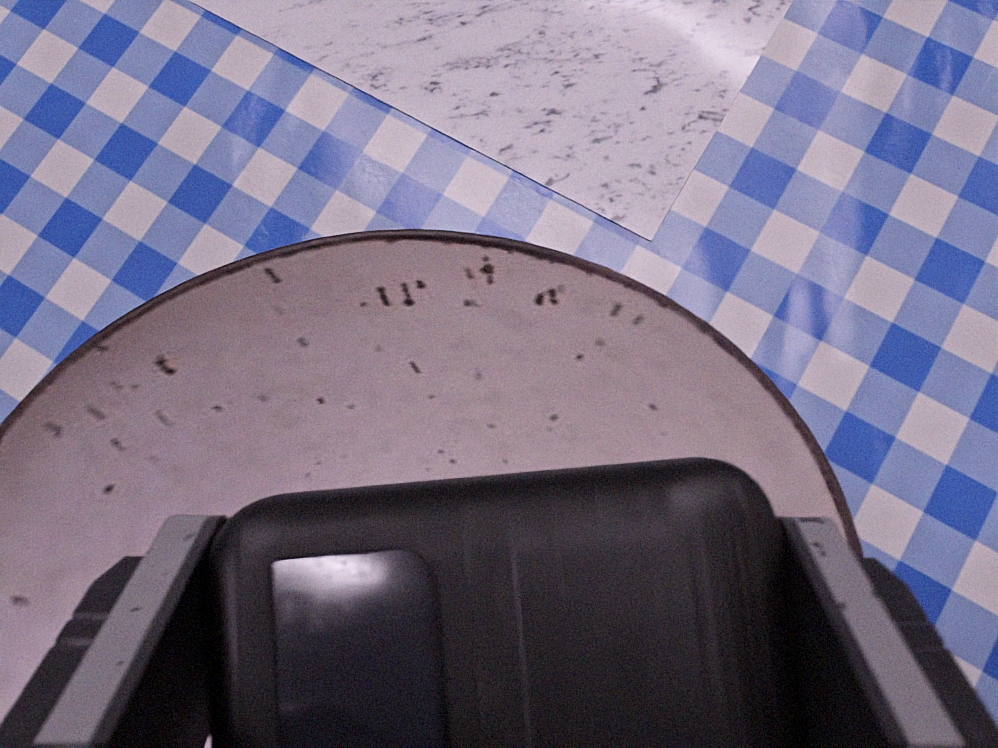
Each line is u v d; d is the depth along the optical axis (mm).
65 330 321
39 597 214
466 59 337
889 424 294
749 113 325
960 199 311
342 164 330
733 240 313
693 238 314
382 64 339
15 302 325
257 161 333
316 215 326
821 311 305
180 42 348
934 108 320
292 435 245
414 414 252
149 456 223
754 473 205
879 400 296
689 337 195
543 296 204
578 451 245
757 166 319
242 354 215
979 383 295
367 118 334
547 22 338
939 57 325
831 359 301
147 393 209
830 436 294
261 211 328
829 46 329
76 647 91
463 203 323
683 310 190
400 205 325
